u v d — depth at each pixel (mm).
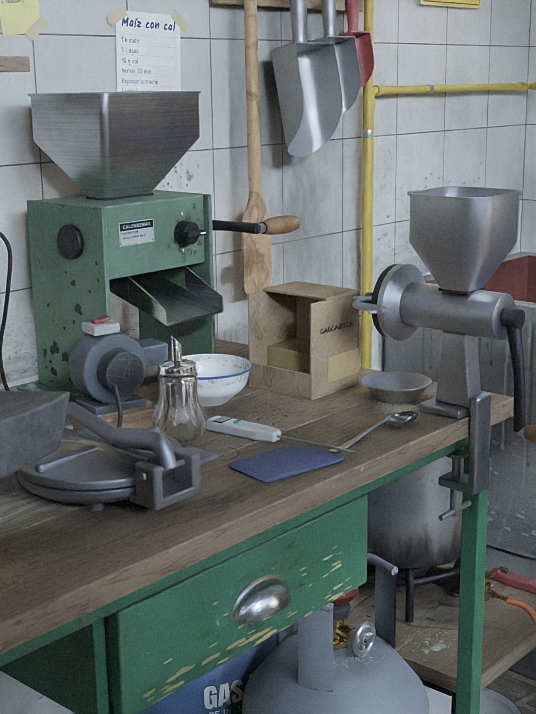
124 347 1525
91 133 1582
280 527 1328
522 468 2367
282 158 2215
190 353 1840
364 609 2183
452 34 2605
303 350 1731
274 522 1276
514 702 2393
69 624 1093
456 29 2614
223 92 2061
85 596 1069
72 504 1274
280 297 1774
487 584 2100
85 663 1169
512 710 2230
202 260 1767
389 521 2060
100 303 1625
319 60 2127
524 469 2364
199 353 1826
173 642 1216
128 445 1271
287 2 2117
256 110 2035
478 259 1491
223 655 1285
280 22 2149
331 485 1350
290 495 1293
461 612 1755
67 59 1781
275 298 1765
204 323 1804
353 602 2212
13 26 1692
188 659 1239
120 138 1591
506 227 1507
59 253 1667
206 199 1745
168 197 1705
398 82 2472
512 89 2786
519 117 2902
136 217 1647
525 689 2443
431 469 2035
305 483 1330
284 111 2061
